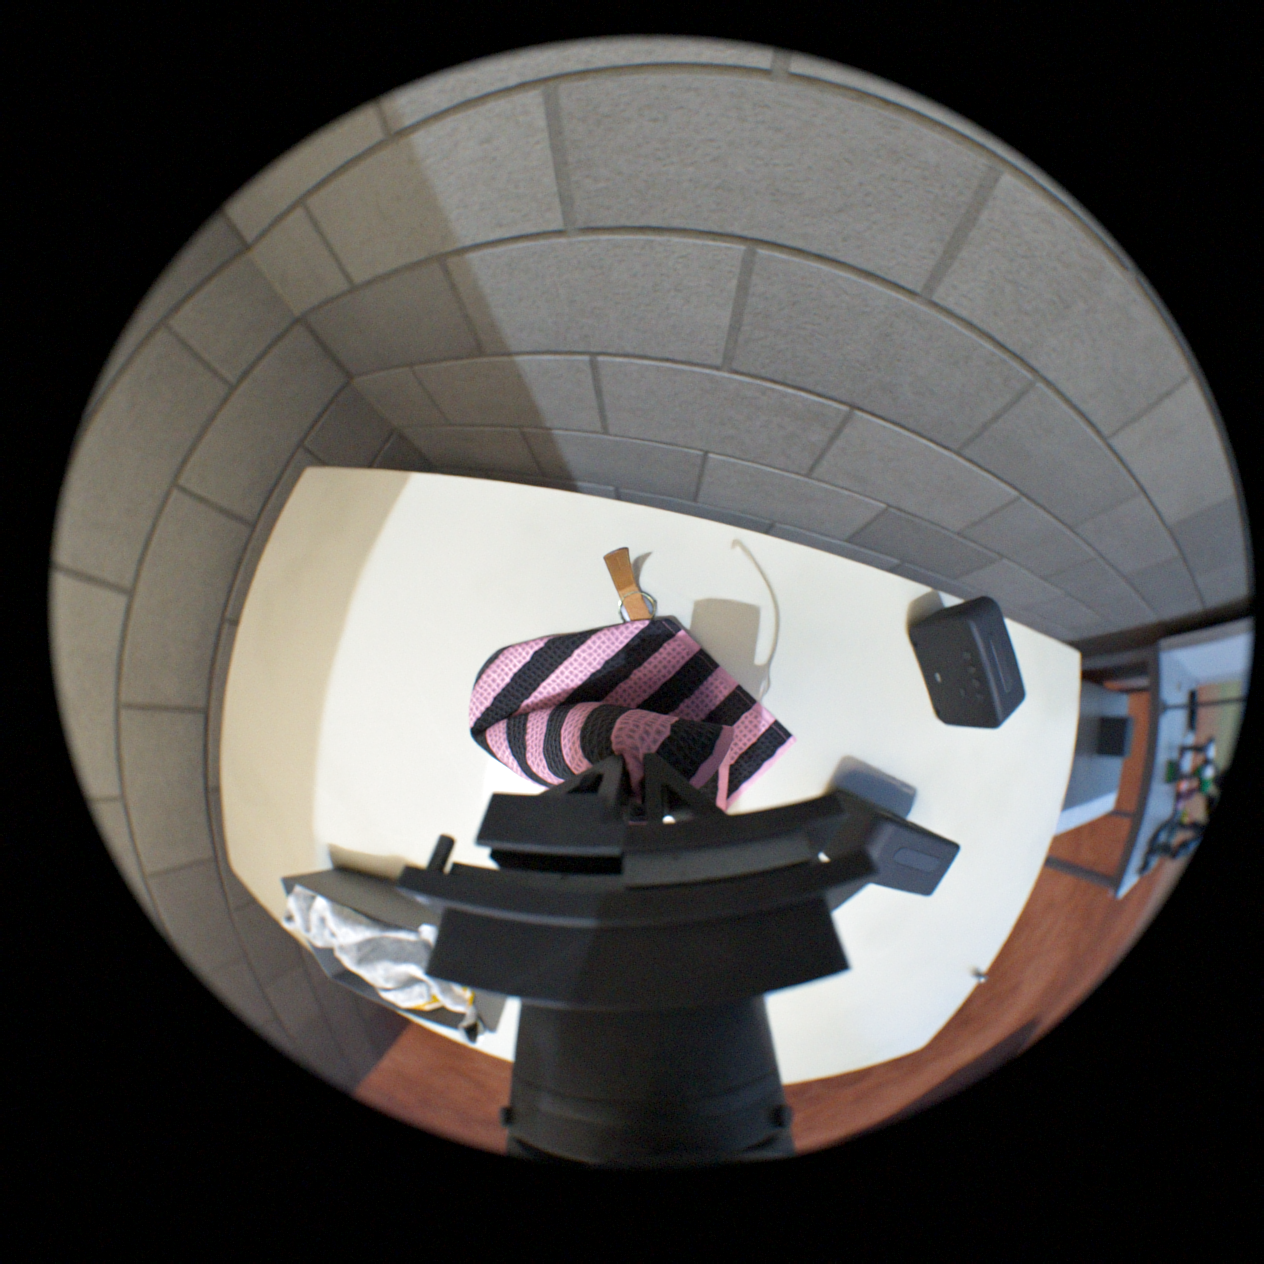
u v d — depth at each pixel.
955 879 0.198
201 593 0.247
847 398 0.363
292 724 0.248
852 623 0.279
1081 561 0.381
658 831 0.061
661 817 0.087
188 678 0.218
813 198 0.121
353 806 0.229
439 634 0.279
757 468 0.589
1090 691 0.756
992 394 0.236
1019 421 0.242
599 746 0.125
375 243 0.163
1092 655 0.739
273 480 0.356
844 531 0.706
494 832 0.059
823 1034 0.136
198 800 0.180
